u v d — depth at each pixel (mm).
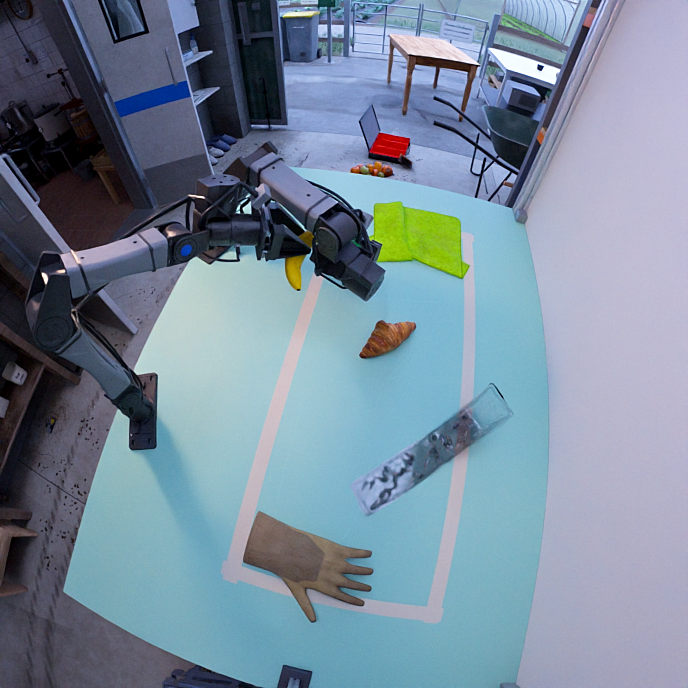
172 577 513
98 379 481
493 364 753
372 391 721
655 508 296
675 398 313
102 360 474
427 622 483
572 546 445
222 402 704
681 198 315
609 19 397
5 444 1053
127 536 544
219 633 463
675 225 333
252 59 2207
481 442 664
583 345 594
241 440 665
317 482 628
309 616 478
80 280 358
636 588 270
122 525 555
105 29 1016
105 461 621
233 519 585
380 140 2639
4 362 1202
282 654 449
